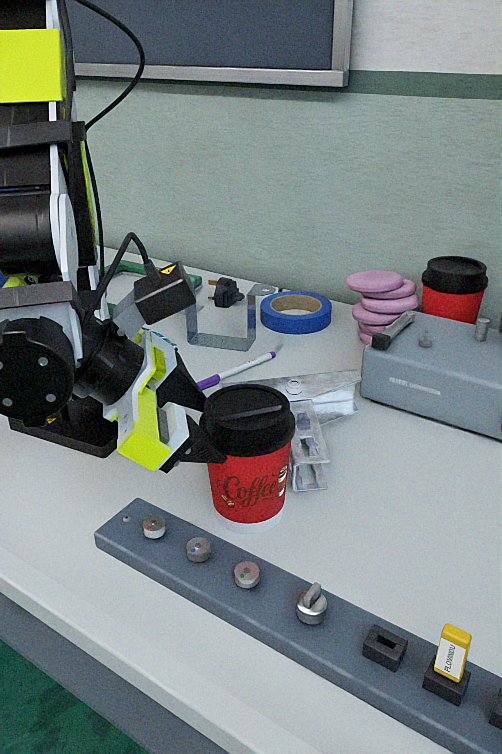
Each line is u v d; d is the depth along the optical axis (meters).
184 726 1.096
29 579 0.547
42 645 1.243
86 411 0.719
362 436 0.721
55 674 1.188
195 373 0.855
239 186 1.086
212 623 0.504
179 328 0.979
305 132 0.973
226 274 1.188
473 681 0.434
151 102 1.117
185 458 0.508
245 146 1.045
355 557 0.562
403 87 0.862
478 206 0.873
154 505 0.598
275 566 0.528
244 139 1.040
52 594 0.532
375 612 0.510
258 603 0.495
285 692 0.452
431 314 0.857
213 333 0.961
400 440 0.713
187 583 0.515
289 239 1.074
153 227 1.244
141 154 1.181
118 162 1.223
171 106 1.096
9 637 1.261
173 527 0.571
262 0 0.900
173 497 0.636
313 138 0.970
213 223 1.153
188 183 1.147
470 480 0.650
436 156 0.876
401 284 0.883
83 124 0.618
